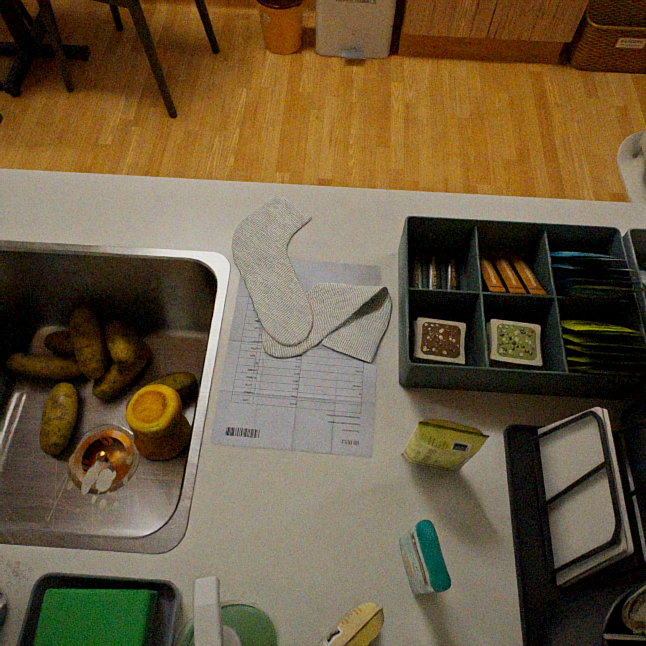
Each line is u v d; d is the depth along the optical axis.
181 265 0.681
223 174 1.897
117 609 0.458
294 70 2.152
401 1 2.252
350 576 0.507
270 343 0.613
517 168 1.925
